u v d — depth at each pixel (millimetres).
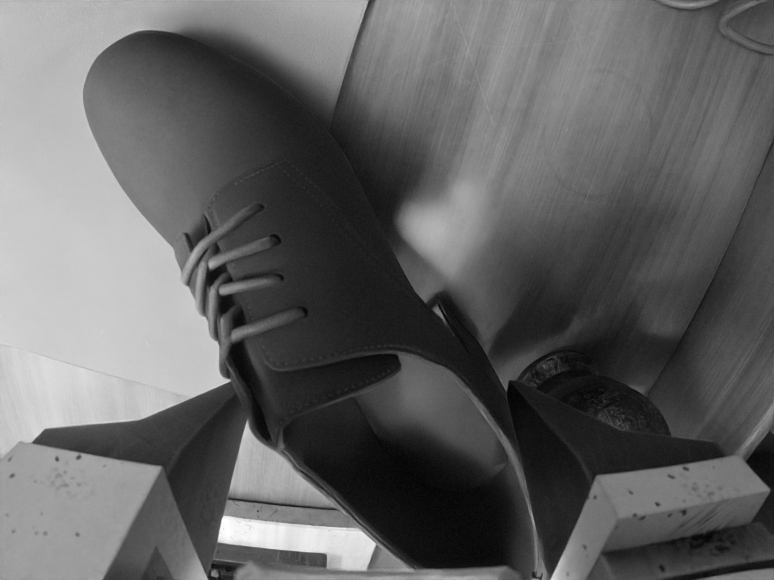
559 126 189
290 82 164
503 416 133
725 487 68
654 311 246
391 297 123
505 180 199
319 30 156
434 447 177
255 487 273
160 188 131
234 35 152
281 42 156
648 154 200
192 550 81
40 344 202
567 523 84
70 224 176
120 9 139
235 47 155
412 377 173
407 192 196
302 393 98
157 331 207
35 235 175
